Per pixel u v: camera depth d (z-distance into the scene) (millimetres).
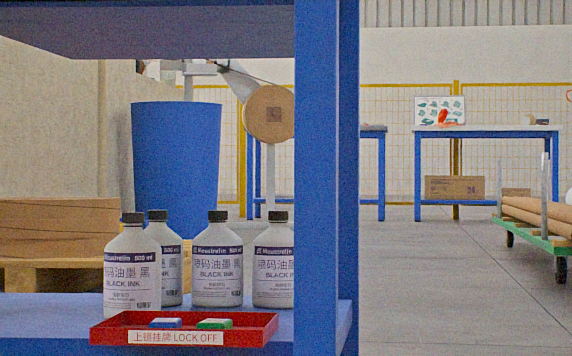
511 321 2934
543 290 3725
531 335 2685
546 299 3459
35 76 4719
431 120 9375
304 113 1274
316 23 1272
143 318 1539
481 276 4209
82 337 1437
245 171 9716
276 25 1468
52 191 4946
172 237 1764
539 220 4325
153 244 1610
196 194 5778
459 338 2622
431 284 3889
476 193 9075
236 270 1749
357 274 1867
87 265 3126
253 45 1698
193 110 5745
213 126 5845
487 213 10974
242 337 1353
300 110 1274
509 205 5911
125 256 1586
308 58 1273
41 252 3217
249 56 1857
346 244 1868
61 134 5069
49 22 1455
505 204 6172
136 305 1588
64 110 5112
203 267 1739
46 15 1391
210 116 5818
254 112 7591
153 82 6891
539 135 8853
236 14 1369
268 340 1407
